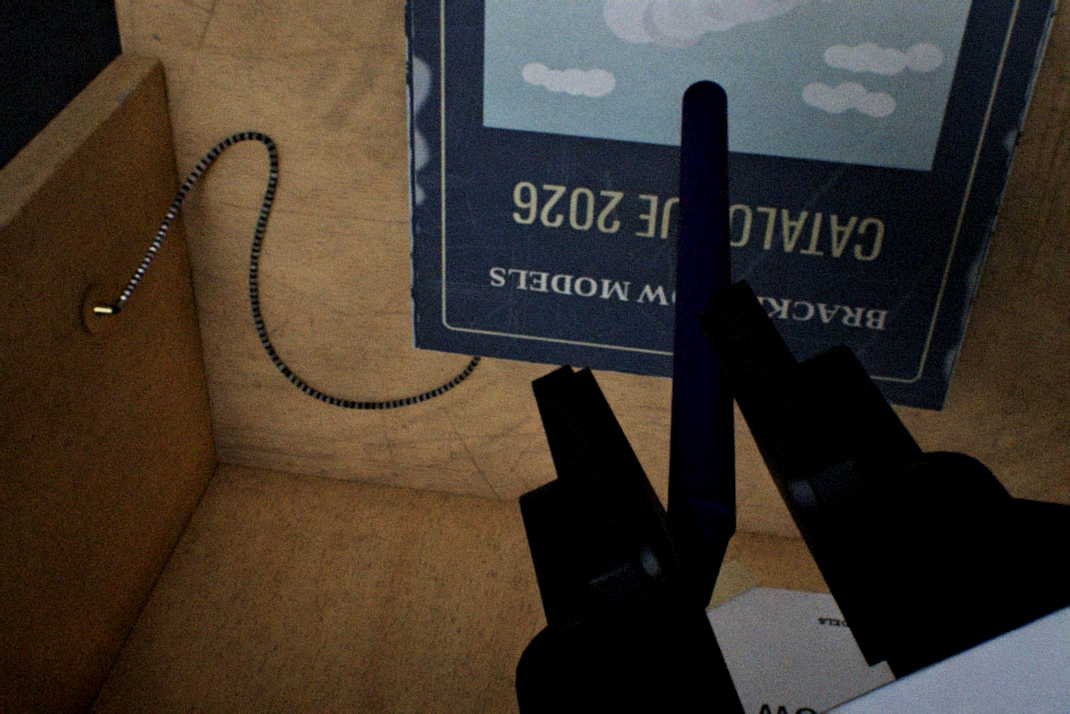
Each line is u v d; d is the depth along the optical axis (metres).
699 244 0.189
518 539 0.605
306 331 0.585
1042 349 0.535
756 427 0.136
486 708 0.526
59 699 0.490
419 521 0.612
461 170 0.489
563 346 0.529
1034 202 0.498
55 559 0.473
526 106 0.470
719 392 0.164
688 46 0.448
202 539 0.597
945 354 0.505
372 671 0.539
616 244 0.498
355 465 0.628
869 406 0.141
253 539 0.598
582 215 0.493
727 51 0.447
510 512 0.619
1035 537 0.111
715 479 0.152
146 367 0.537
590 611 0.127
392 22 0.494
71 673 0.498
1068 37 0.460
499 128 0.477
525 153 0.481
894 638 0.128
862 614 0.137
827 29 0.438
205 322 0.591
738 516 0.611
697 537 0.146
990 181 0.461
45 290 0.442
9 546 0.438
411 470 0.625
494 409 0.595
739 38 0.444
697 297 0.179
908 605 0.123
